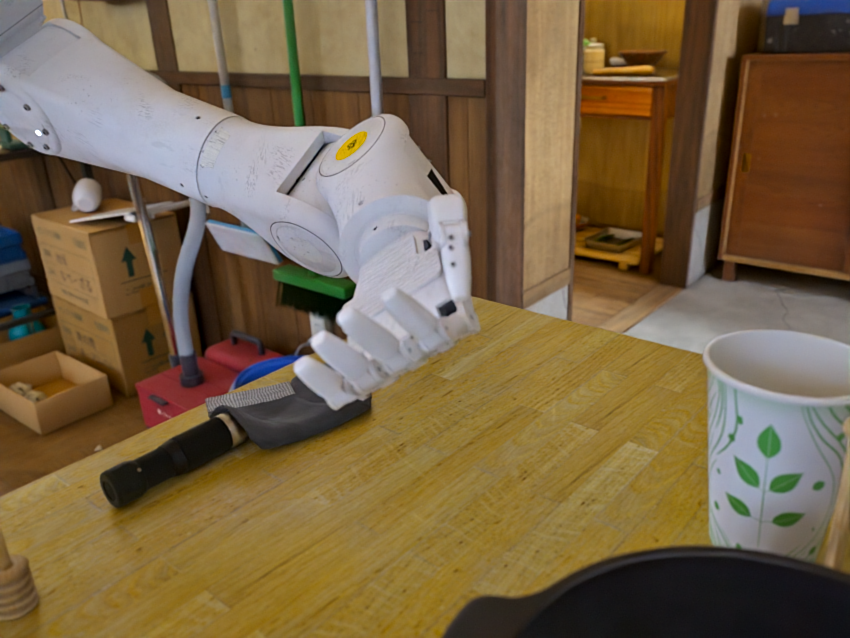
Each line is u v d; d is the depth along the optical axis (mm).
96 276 2175
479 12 1435
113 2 2230
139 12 2161
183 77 2113
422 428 528
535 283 2070
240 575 395
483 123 1511
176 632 360
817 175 2751
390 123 502
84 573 402
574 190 2117
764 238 2944
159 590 387
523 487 457
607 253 3355
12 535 435
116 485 443
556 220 2083
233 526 434
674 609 303
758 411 342
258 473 483
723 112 2920
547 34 1842
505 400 561
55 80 616
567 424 525
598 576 287
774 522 364
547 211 2034
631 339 656
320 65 1757
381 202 459
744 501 368
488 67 1456
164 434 535
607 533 415
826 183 2741
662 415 532
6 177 3171
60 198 2901
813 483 350
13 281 2760
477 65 1476
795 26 2679
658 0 3238
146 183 2448
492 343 659
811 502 356
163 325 2209
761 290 2977
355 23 1646
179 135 593
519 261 1675
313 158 604
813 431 336
